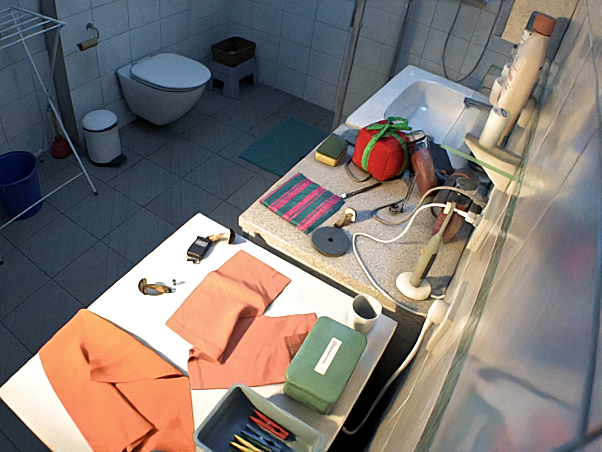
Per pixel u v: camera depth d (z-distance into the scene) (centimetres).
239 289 88.7
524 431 16.0
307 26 284.1
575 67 50.6
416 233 107.8
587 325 15.5
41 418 64.8
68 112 234.4
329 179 118.3
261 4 291.3
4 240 193.0
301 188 113.4
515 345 24.0
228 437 68.3
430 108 176.1
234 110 298.7
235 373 76.8
